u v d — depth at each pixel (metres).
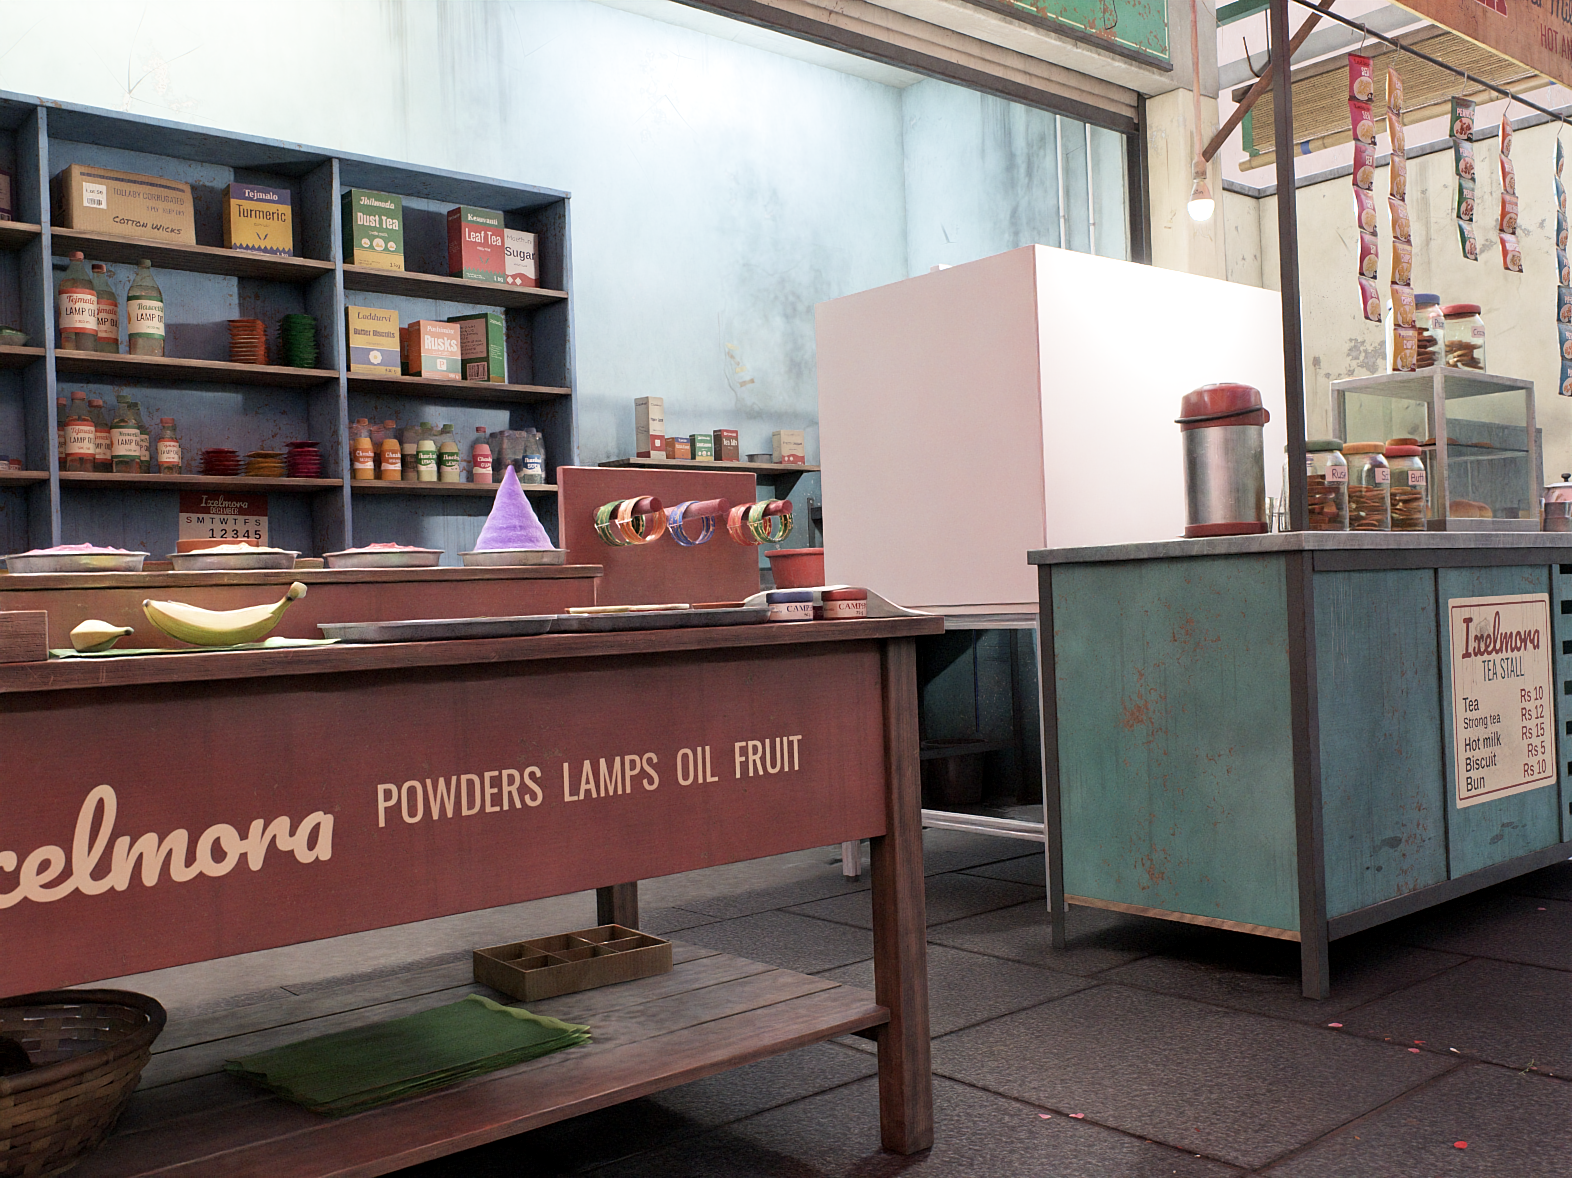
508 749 1.630
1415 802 2.926
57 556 1.509
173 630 1.447
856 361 3.827
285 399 4.143
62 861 1.329
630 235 4.943
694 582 2.240
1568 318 3.492
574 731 1.687
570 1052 1.869
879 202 5.719
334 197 4.014
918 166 5.756
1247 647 2.763
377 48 4.366
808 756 1.919
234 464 3.855
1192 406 2.855
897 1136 2.008
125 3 3.900
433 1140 1.575
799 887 3.878
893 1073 2.011
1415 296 3.180
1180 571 2.872
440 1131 1.602
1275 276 7.432
